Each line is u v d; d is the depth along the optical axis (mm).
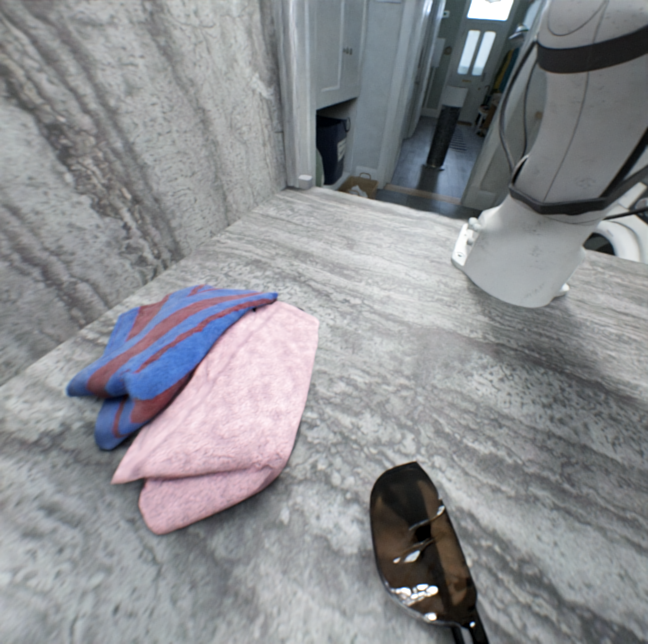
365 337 305
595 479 214
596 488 210
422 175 3108
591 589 167
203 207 398
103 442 192
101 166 258
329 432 225
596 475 217
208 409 176
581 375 290
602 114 229
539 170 299
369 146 2464
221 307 243
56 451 199
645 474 220
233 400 180
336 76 1628
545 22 218
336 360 279
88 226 261
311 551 170
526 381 278
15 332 230
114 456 199
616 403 268
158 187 321
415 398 254
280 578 160
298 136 569
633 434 245
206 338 214
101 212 269
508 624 154
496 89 5737
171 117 313
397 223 531
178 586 154
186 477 159
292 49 461
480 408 252
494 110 5015
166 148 317
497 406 255
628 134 231
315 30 1225
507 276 362
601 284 427
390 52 1987
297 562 166
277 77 486
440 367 283
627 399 272
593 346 324
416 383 266
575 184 274
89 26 223
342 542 174
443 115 2962
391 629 149
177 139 328
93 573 155
